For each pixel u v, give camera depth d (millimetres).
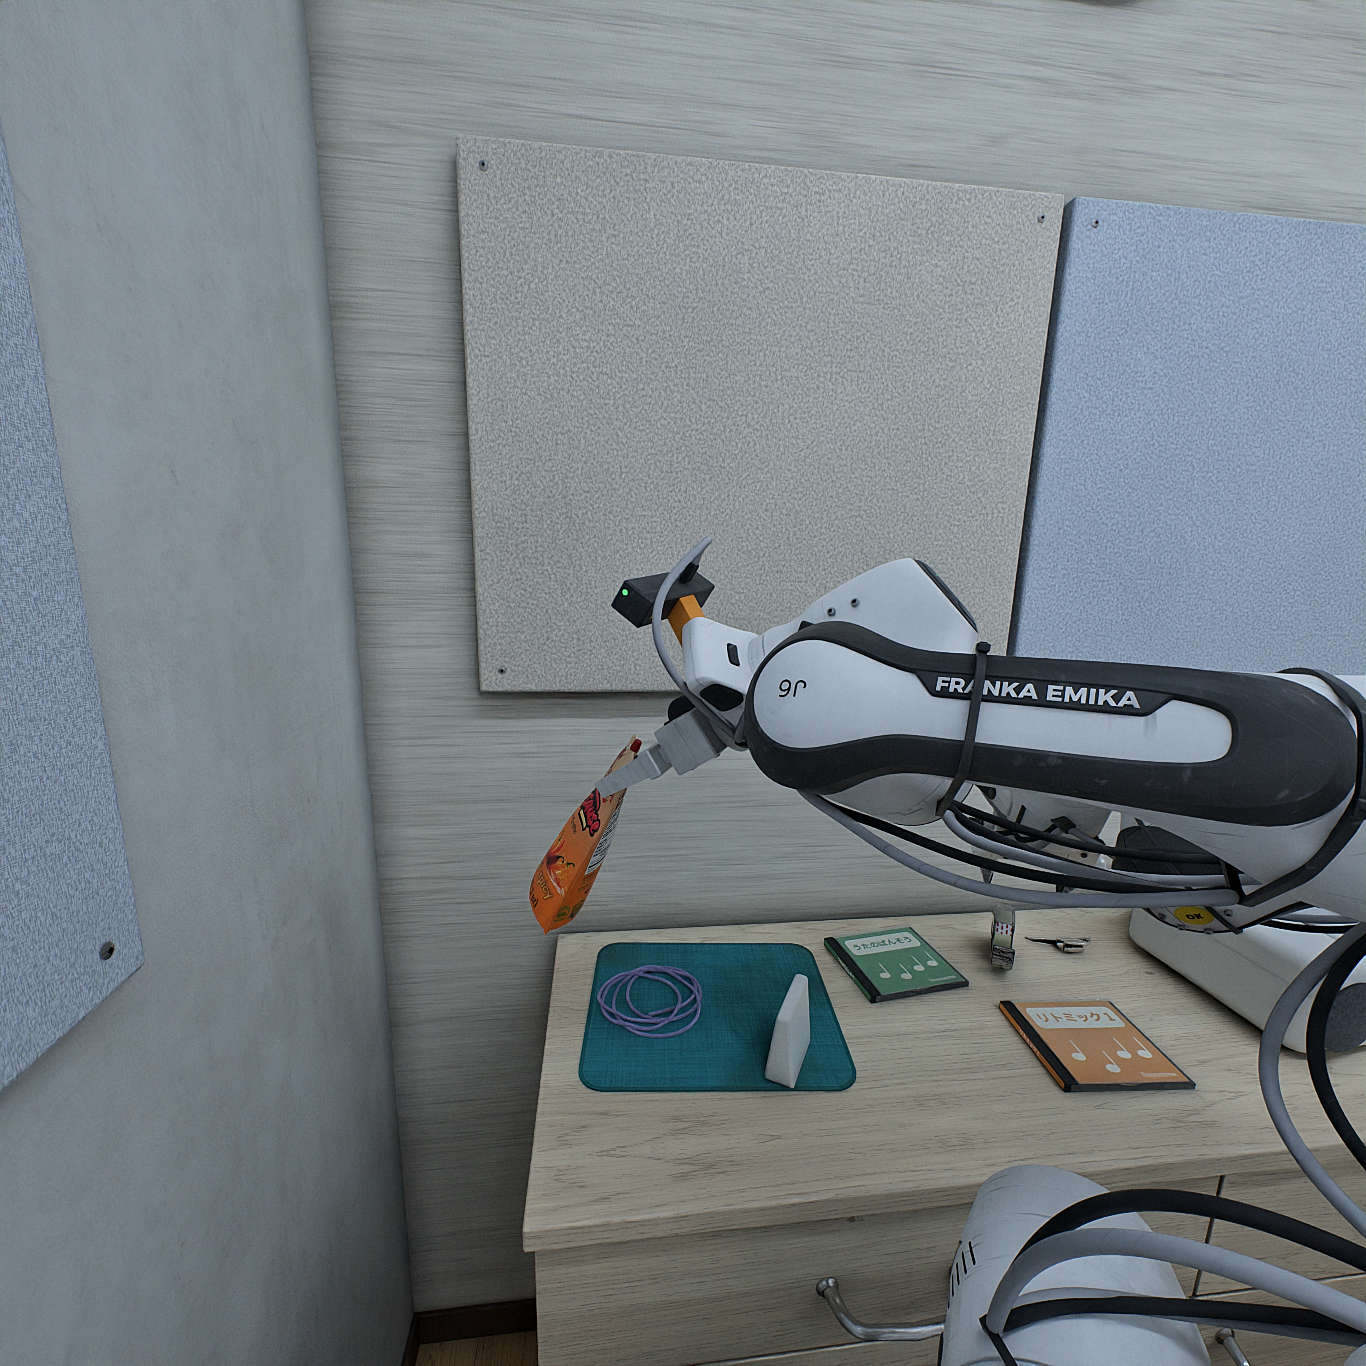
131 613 414
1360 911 251
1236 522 874
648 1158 567
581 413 743
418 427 753
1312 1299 162
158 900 438
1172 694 253
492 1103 956
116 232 403
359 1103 795
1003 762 278
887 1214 558
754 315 744
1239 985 743
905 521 817
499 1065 944
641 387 745
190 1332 470
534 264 706
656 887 915
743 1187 543
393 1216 921
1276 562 894
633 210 706
